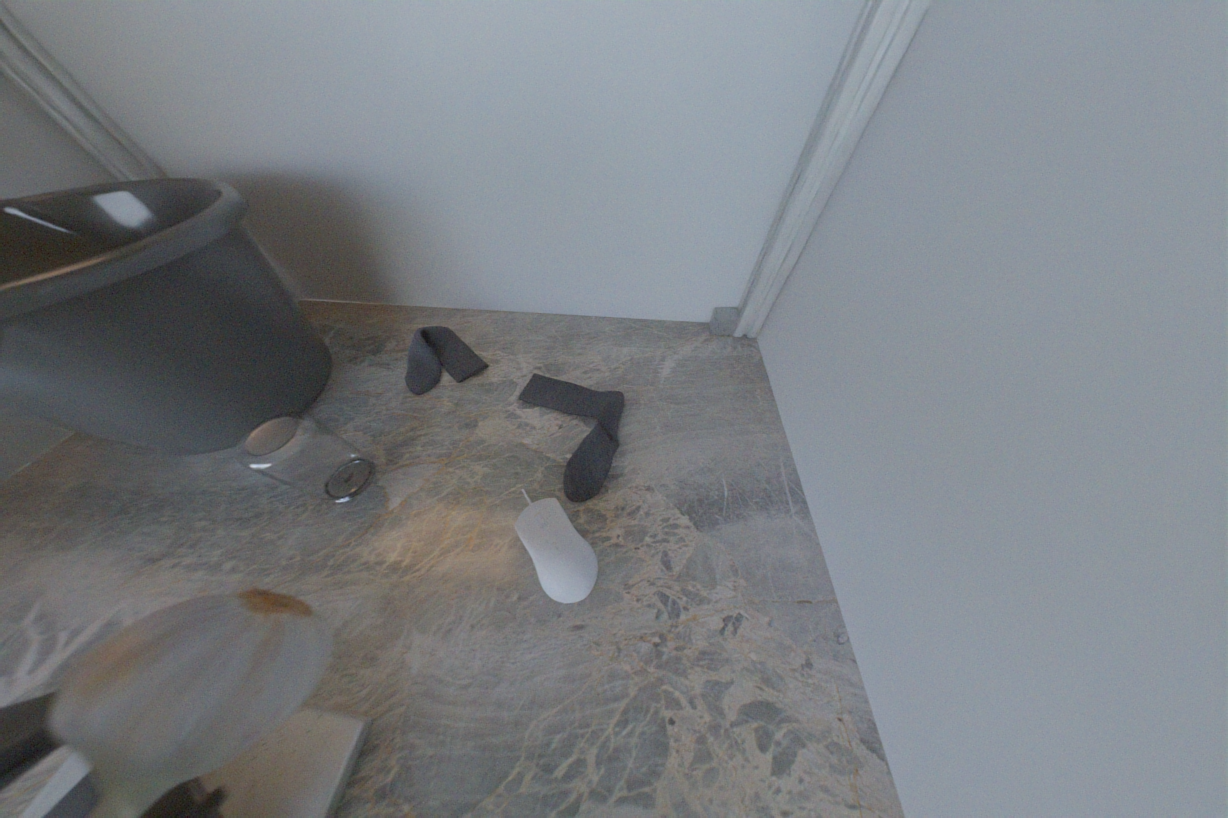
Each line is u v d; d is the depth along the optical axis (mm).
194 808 86
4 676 265
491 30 309
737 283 486
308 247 542
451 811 211
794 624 271
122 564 320
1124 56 139
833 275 330
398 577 304
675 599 286
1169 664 114
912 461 222
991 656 166
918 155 240
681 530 325
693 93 325
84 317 244
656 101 333
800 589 288
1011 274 173
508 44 315
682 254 461
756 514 333
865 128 303
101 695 75
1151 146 129
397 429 421
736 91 319
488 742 231
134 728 76
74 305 237
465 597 292
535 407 438
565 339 534
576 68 322
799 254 404
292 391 408
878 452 251
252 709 89
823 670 251
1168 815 111
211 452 389
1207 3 119
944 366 205
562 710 241
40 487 381
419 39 321
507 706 243
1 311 208
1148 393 124
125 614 291
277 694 93
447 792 216
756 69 305
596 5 287
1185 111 122
